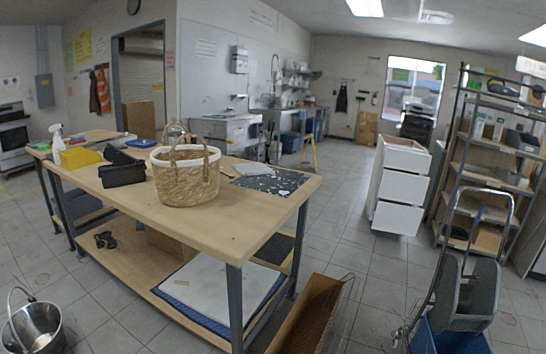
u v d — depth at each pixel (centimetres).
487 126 191.9
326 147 579.5
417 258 202.7
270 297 136.1
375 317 145.3
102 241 162.8
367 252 211.5
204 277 143.9
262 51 414.8
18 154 324.0
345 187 351.9
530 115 137.6
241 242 74.2
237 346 96.1
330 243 223.4
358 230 245.6
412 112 554.9
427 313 101.1
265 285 141.4
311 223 255.3
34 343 99.7
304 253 208.6
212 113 345.4
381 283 174.9
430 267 190.4
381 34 496.5
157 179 87.3
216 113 338.2
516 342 109.7
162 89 669.5
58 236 198.2
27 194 272.5
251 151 385.5
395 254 208.7
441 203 239.8
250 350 123.5
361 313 149.0
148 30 546.3
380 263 197.2
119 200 93.9
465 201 210.0
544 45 246.5
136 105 410.8
